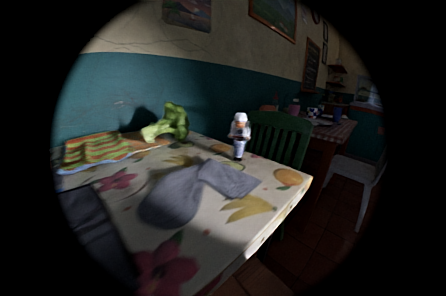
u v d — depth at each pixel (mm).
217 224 216
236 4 839
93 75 517
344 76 2880
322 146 813
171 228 204
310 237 974
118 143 438
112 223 199
